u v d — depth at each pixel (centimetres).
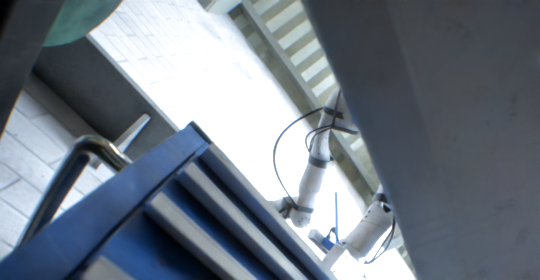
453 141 18.4
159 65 110.4
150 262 20.3
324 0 10.7
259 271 32.4
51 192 28.6
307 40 273.1
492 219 22.6
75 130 65.7
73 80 62.1
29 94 57.6
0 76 15.7
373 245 63.5
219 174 32.5
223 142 132.4
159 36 119.4
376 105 13.8
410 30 14.1
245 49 232.4
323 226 202.4
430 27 13.9
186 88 122.4
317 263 40.3
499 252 24.9
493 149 18.7
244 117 166.3
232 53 198.2
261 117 191.4
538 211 21.9
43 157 56.2
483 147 18.6
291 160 205.5
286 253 39.5
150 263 20.3
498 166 19.5
